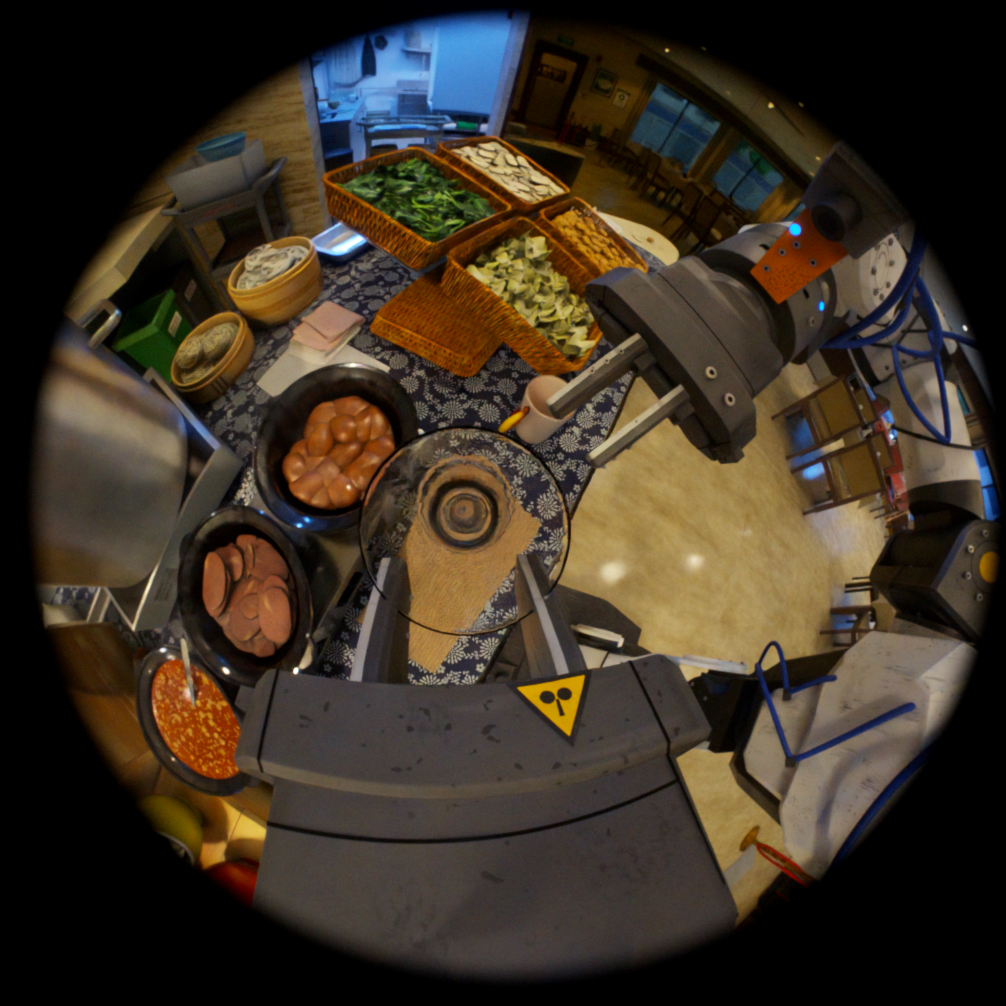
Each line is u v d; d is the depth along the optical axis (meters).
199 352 0.356
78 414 0.095
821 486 2.309
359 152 1.672
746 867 1.016
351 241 0.577
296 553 0.251
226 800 0.177
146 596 0.225
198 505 0.310
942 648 0.078
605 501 1.512
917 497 0.144
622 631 1.194
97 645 0.174
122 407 0.152
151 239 0.441
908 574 0.141
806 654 1.709
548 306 0.491
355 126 1.243
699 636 1.467
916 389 0.134
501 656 1.043
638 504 1.557
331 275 0.538
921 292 0.064
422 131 1.192
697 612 1.498
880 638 0.143
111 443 0.139
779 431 2.212
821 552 2.047
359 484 0.311
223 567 0.233
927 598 0.109
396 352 0.524
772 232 0.091
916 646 0.101
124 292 0.533
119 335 0.555
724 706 0.336
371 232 0.353
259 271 0.394
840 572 2.137
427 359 0.536
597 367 0.142
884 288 0.075
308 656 0.230
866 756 0.090
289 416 0.298
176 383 0.328
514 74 0.522
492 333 0.534
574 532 1.433
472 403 0.533
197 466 0.296
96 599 0.210
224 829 0.153
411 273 0.586
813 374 3.124
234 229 0.787
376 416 0.329
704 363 0.119
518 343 0.497
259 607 0.238
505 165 0.441
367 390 0.331
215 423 0.400
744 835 1.132
